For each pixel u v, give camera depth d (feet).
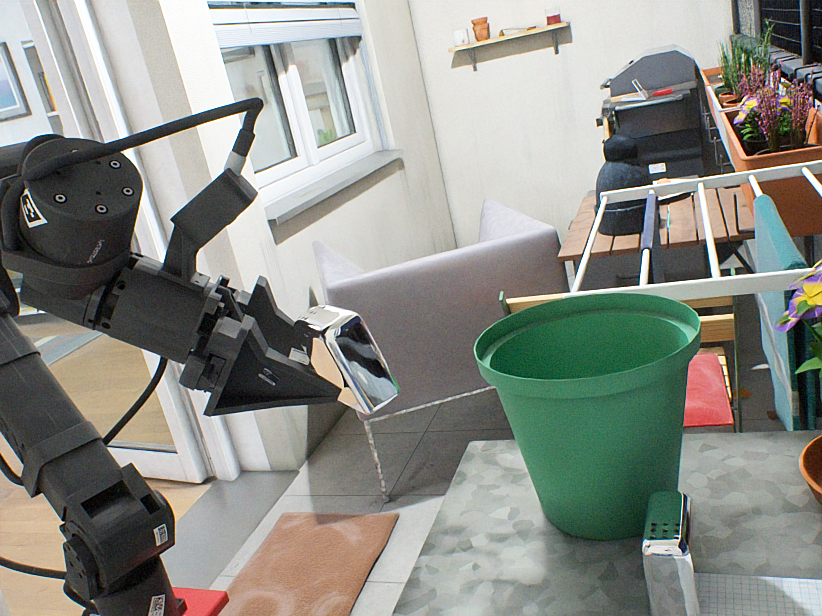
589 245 3.163
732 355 9.142
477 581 1.857
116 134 7.532
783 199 4.064
